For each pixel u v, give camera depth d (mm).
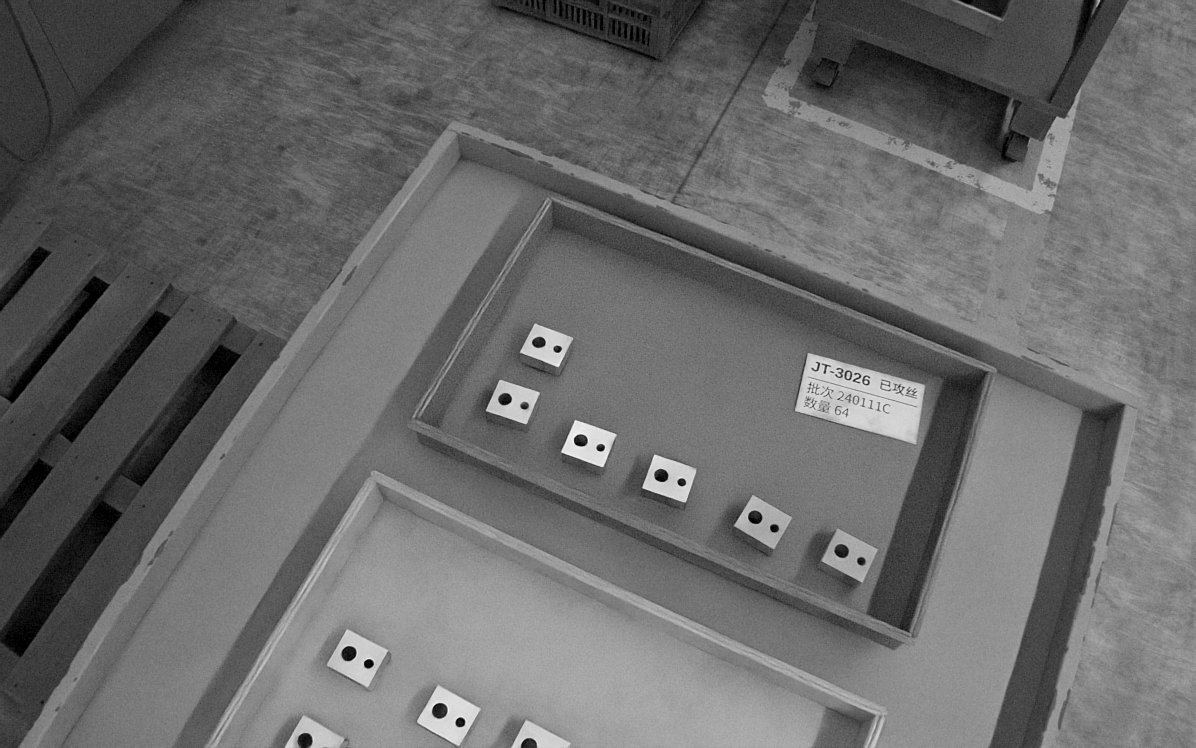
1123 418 672
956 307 1707
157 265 1715
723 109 1915
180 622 619
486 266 756
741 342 725
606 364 714
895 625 627
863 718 587
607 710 599
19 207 1615
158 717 589
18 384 1594
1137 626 1436
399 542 647
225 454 645
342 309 722
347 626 619
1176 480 1556
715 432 690
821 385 708
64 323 1654
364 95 1916
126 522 1348
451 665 610
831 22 1739
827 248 1760
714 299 743
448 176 798
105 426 1419
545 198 788
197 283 1697
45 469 1521
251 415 659
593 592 616
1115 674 1400
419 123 1881
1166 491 1546
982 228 1794
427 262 757
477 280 750
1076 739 1354
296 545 647
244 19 2025
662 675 610
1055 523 665
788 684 595
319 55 1970
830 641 625
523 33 2007
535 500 667
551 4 1979
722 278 733
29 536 1332
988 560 652
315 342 703
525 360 707
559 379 707
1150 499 1539
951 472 668
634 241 742
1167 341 1687
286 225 1760
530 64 1963
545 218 745
